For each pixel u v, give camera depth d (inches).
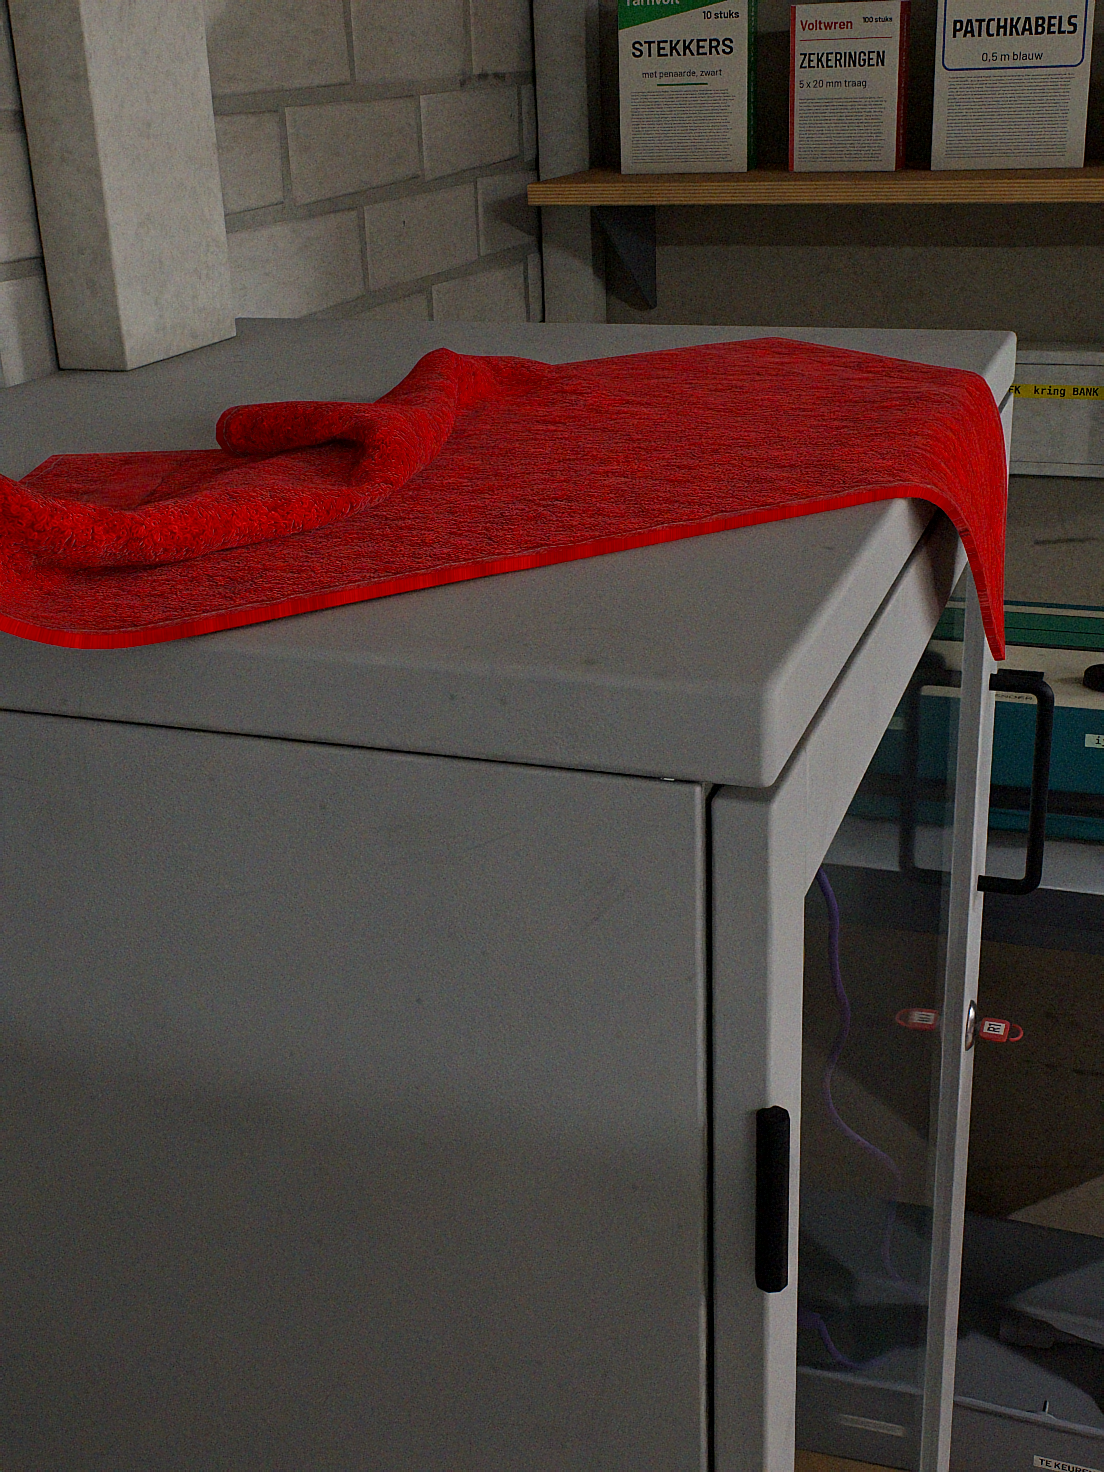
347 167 49.74
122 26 35.82
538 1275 21.70
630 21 57.47
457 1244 21.97
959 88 54.90
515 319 63.26
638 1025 19.84
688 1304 21.07
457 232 57.64
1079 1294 68.14
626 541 22.76
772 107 61.61
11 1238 24.77
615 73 63.00
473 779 19.39
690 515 23.70
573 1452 22.60
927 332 38.33
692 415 29.89
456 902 20.07
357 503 23.72
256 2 44.34
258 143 45.11
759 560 22.14
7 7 35.32
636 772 18.70
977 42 54.30
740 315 64.66
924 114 60.01
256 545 22.92
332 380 35.35
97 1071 22.99
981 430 30.34
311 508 23.15
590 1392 22.12
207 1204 23.20
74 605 20.59
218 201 39.90
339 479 24.74
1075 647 50.41
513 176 61.66
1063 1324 68.26
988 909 45.85
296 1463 24.47
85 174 35.79
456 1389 22.89
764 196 54.52
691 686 18.12
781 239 63.16
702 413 30.04
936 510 29.34
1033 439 60.61
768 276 63.80
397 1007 20.92
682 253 64.55
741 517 23.59
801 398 31.02
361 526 23.64
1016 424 60.62
